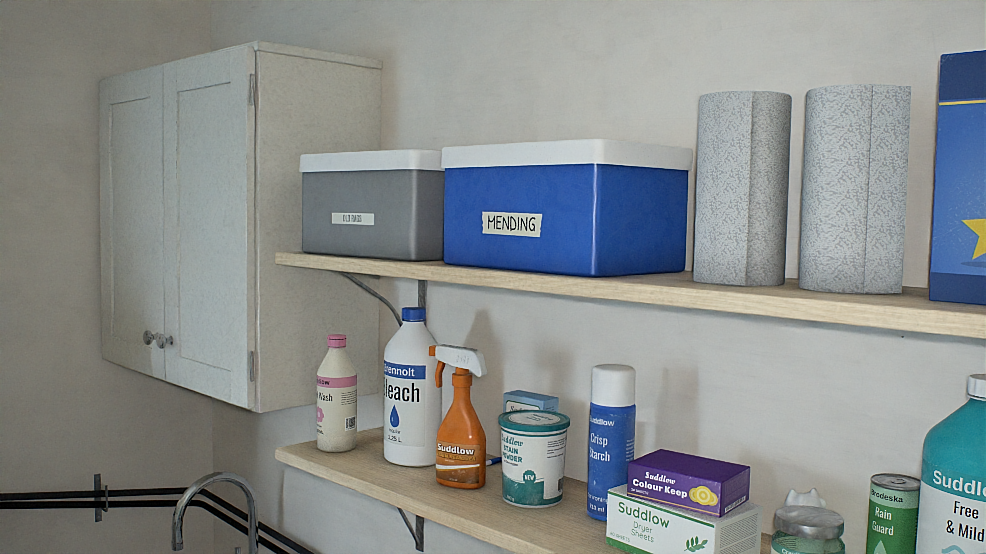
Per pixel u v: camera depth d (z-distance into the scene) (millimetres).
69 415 2070
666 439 1335
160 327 1860
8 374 1966
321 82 1676
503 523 1247
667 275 1184
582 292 1093
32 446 2013
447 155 1299
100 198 2061
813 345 1165
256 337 1621
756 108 1016
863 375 1119
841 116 952
